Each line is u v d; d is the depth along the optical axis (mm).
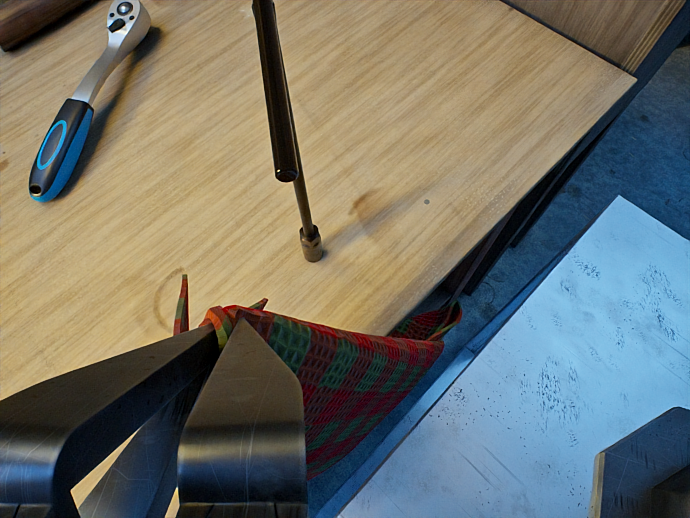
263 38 180
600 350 434
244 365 98
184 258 436
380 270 424
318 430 265
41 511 66
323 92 519
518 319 449
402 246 434
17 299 424
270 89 168
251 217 453
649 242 479
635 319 445
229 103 516
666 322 443
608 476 381
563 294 458
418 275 421
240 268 430
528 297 459
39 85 537
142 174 479
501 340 441
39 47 564
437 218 446
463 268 947
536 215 1168
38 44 567
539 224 1374
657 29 477
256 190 466
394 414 1159
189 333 124
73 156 470
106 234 450
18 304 422
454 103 506
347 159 479
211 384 88
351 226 445
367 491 390
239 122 504
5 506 66
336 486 1095
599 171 1447
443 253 430
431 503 385
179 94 525
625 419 407
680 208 1382
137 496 98
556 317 449
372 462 989
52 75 544
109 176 479
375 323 403
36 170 453
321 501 1082
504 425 408
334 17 571
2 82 541
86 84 493
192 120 508
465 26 557
